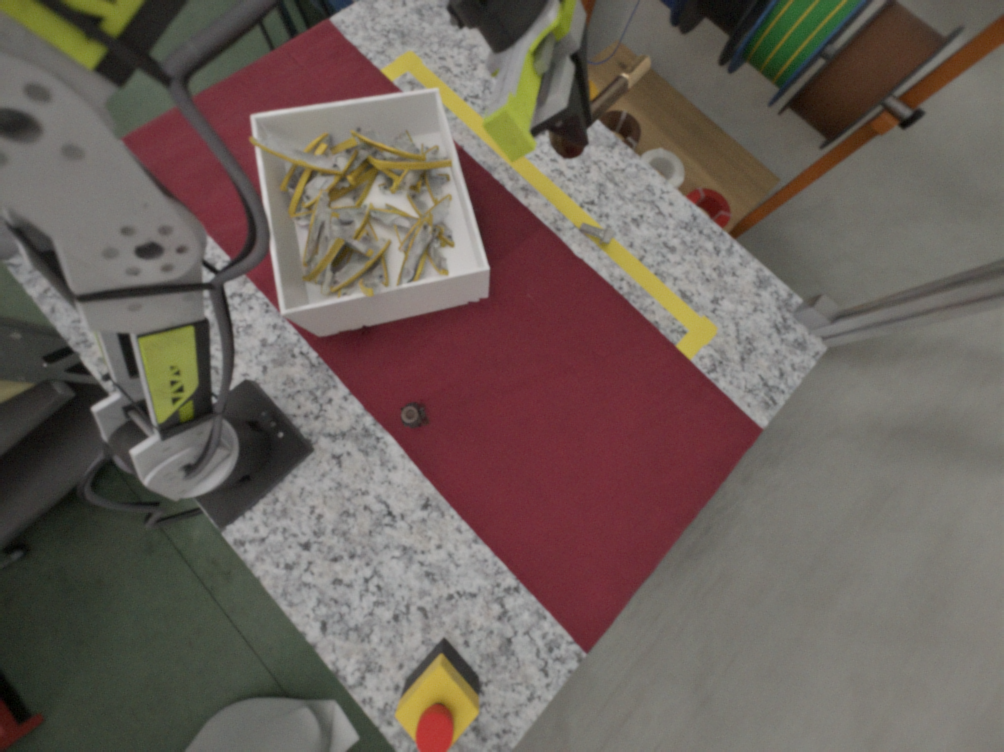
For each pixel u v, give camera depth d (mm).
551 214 562
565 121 265
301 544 435
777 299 559
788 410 1059
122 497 1211
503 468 471
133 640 1126
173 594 1161
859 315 480
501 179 569
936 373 771
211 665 1127
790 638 581
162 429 266
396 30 619
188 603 1158
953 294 385
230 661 1133
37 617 1120
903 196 925
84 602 1138
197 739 969
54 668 1096
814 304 522
